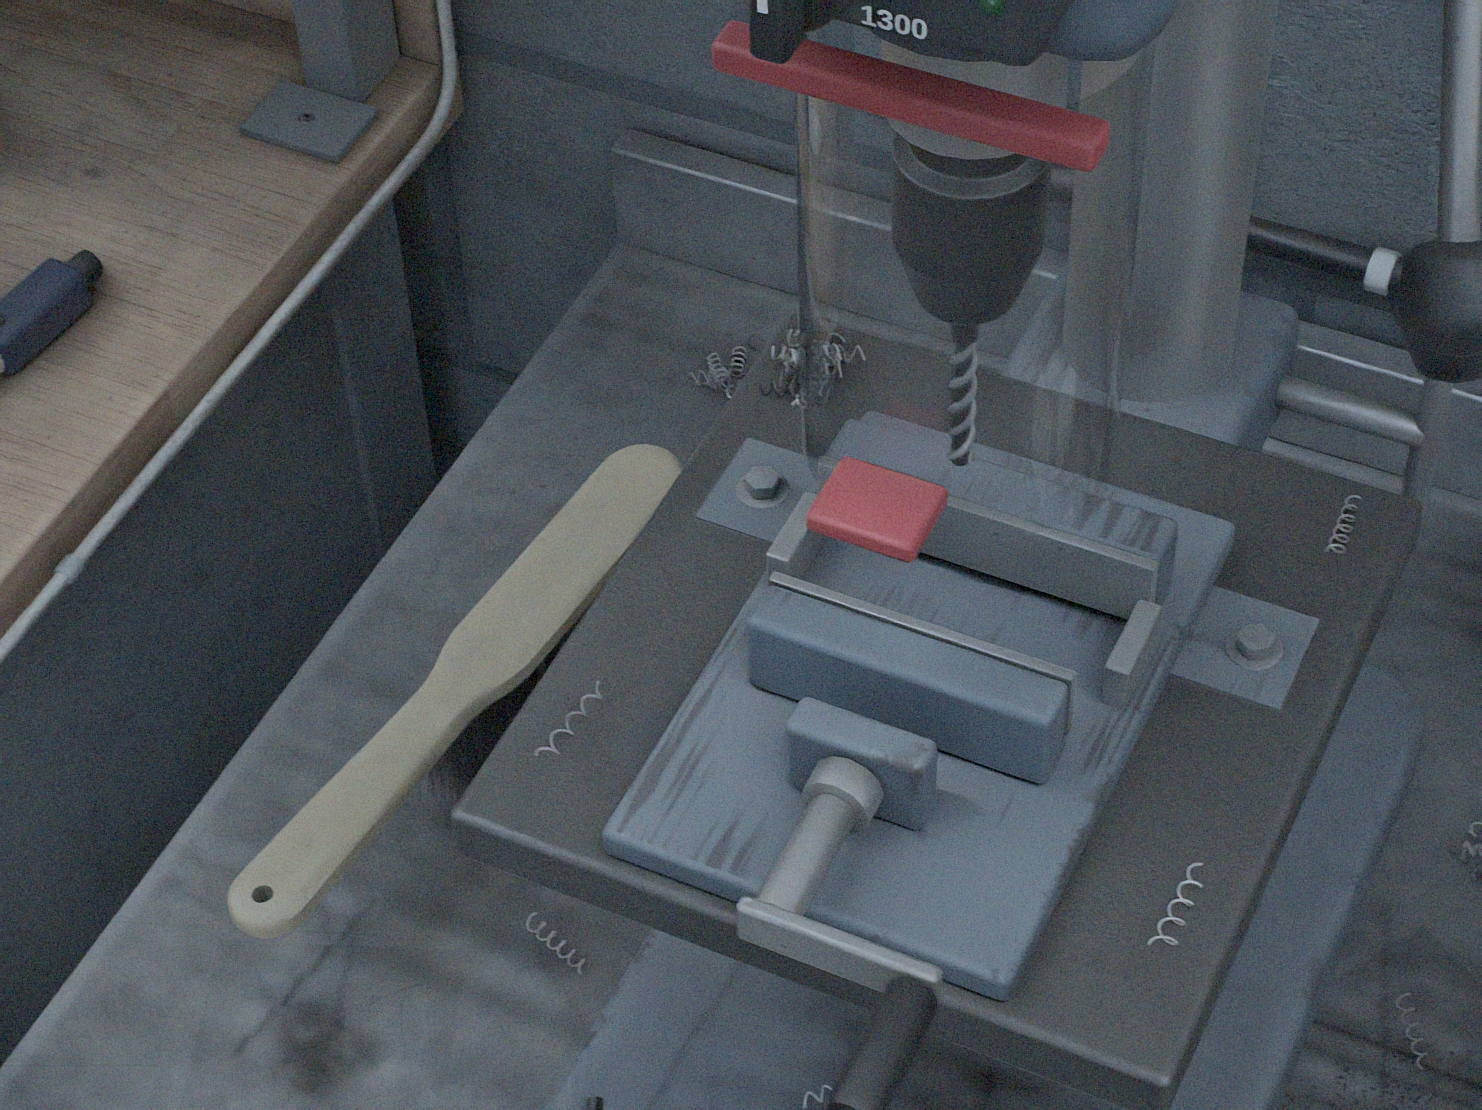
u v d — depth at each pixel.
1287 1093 1.085
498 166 1.453
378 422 1.515
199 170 1.344
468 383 1.588
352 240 1.362
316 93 1.372
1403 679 1.219
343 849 1.091
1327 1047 1.098
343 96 1.371
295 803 1.193
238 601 1.437
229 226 1.317
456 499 1.307
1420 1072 1.090
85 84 1.390
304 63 1.367
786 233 1.364
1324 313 1.280
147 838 1.425
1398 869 1.153
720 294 1.394
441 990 1.128
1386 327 1.270
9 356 1.245
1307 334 1.276
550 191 1.449
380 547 1.564
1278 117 1.216
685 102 1.366
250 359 1.286
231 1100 1.098
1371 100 1.189
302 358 1.420
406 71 1.390
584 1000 1.123
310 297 1.405
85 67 1.399
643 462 1.227
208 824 1.187
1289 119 1.214
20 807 1.306
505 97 1.417
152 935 1.150
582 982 1.129
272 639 1.483
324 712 1.225
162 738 1.408
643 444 1.237
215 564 1.403
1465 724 1.201
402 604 1.265
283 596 1.480
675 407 1.343
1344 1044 1.099
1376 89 1.184
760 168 1.364
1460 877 1.149
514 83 1.407
